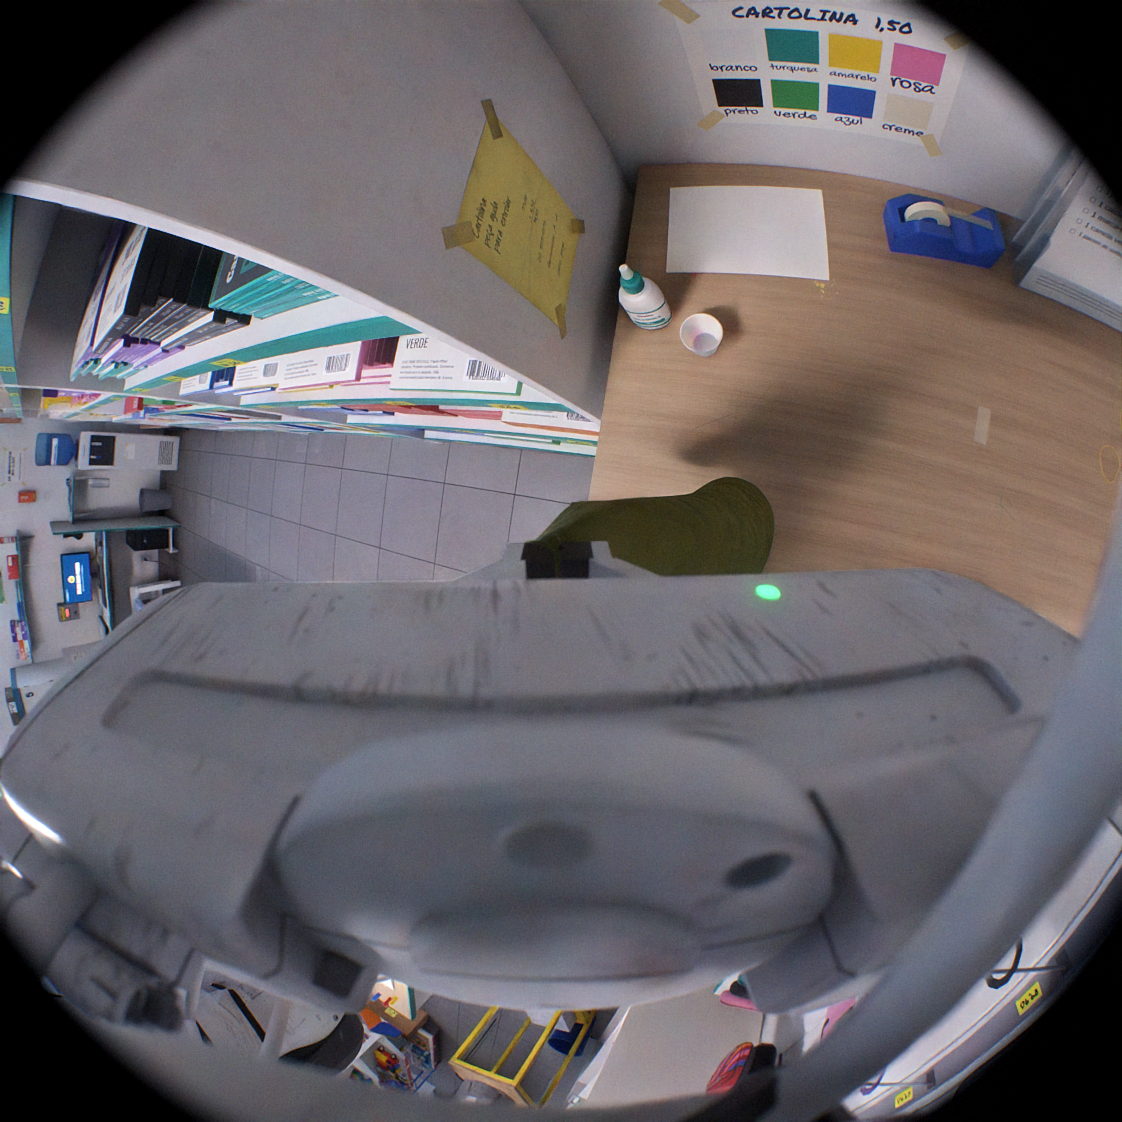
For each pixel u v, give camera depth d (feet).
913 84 0.612
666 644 0.212
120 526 8.618
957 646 0.184
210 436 9.055
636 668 0.195
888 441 1.361
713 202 1.501
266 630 0.226
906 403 1.310
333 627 0.231
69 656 7.851
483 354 1.192
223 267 0.973
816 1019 2.474
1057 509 1.046
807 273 1.395
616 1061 3.128
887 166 1.079
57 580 7.795
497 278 1.143
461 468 5.779
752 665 0.192
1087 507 0.967
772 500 1.578
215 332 1.326
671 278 1.636
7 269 0.311
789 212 1.374
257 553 8.199
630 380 1.762
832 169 1.251
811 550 1.530
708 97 1.072
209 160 0.382
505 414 2.763
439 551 6.046
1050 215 0.628
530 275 1.279
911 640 0.195
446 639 0.221
